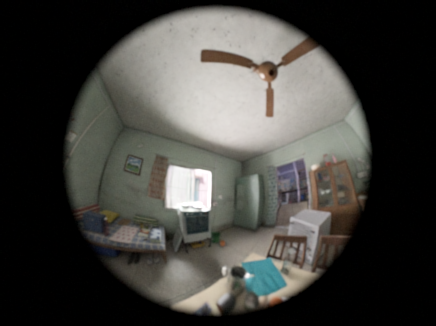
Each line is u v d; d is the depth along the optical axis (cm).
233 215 216.9
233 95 76.2
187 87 60.8
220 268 31.6
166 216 108.0
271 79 25.7
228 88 66.0
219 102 89.8
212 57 18.4
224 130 152.0
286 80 28.4
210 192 197.6
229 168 267.0
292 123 90.4
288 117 82.4
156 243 36.7
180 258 40.6
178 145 179.8
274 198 160.0
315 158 76.0
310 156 90.2
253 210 169.5
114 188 44.8
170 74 35.7
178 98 74.8
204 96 79.0
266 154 228.0
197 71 40.9
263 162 233.2
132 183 81.3
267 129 131.0
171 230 98.0
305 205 136.7
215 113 111.0
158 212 100.4
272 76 22.5
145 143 121.2
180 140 182.4
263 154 238.6
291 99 48.7
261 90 57.9
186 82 53.1
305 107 44.5
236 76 47.3
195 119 122.2
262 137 159.7
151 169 122.0
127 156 83.1
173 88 56.5
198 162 203.2
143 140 117.9
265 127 127.0
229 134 163.5
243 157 278.8
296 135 116.8
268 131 136.0
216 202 194.1
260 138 164.6
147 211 84.4
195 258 48.7
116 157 60.4
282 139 149.3
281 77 28.4
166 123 119.5
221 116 117.0
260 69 21.7
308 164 94.2
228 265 36.7
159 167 134.2
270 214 144.4
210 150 236.0
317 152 70.9
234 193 248.5
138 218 56.5
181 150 182.0
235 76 47.5
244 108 95.8
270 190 175.6
